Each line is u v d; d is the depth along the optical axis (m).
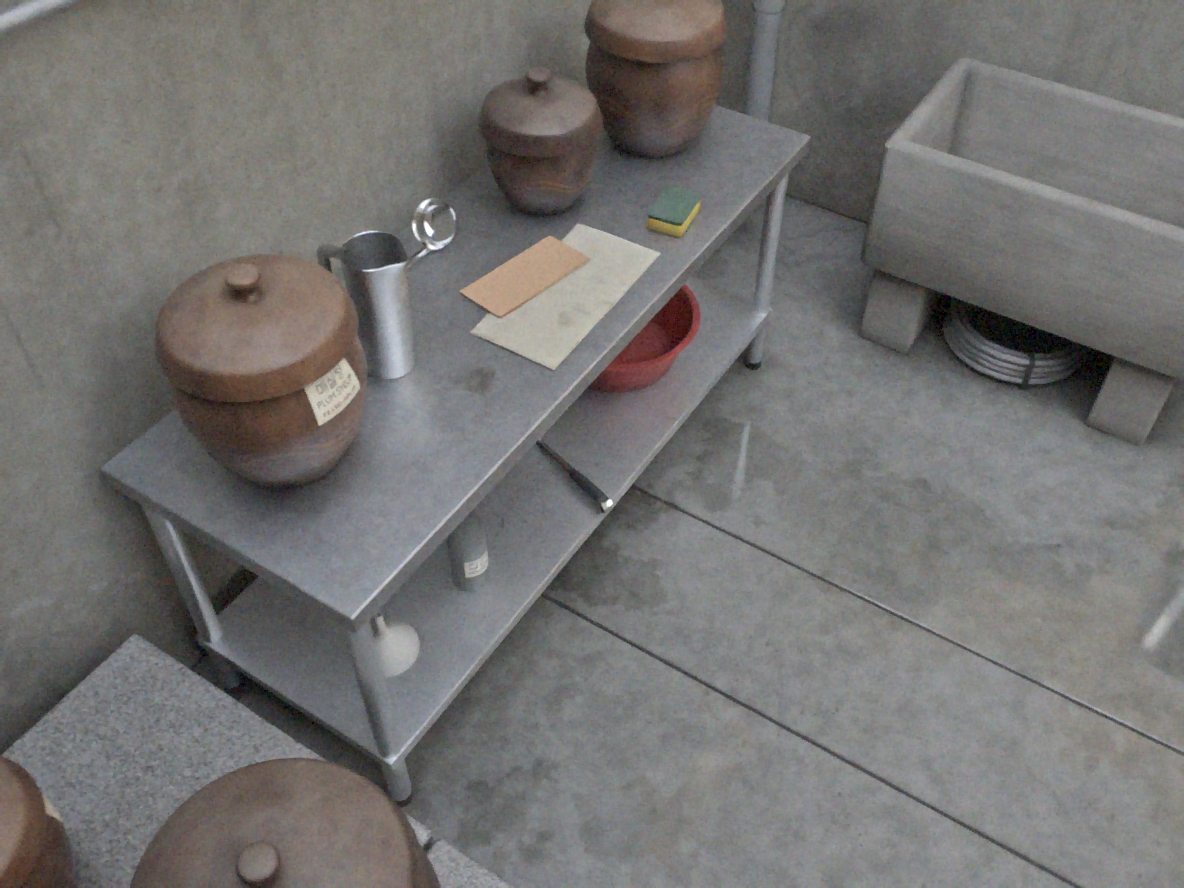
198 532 1.513
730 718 1.957
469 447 1.600
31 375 1.478
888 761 1.902
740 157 2.097
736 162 2.086
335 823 1.174
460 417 1.640
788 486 2.318
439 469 1.572
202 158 1.575
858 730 1.941
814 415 2.456
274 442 1.410
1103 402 2.370
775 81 2.820
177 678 1.714
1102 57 2.354
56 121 1.360
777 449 2.388
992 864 1.782
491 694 1.990
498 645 2.058
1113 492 2.305
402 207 2.010
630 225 1.955
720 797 1.859
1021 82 2.412
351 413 1.471
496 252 1.904
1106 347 2.251
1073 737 1.931
